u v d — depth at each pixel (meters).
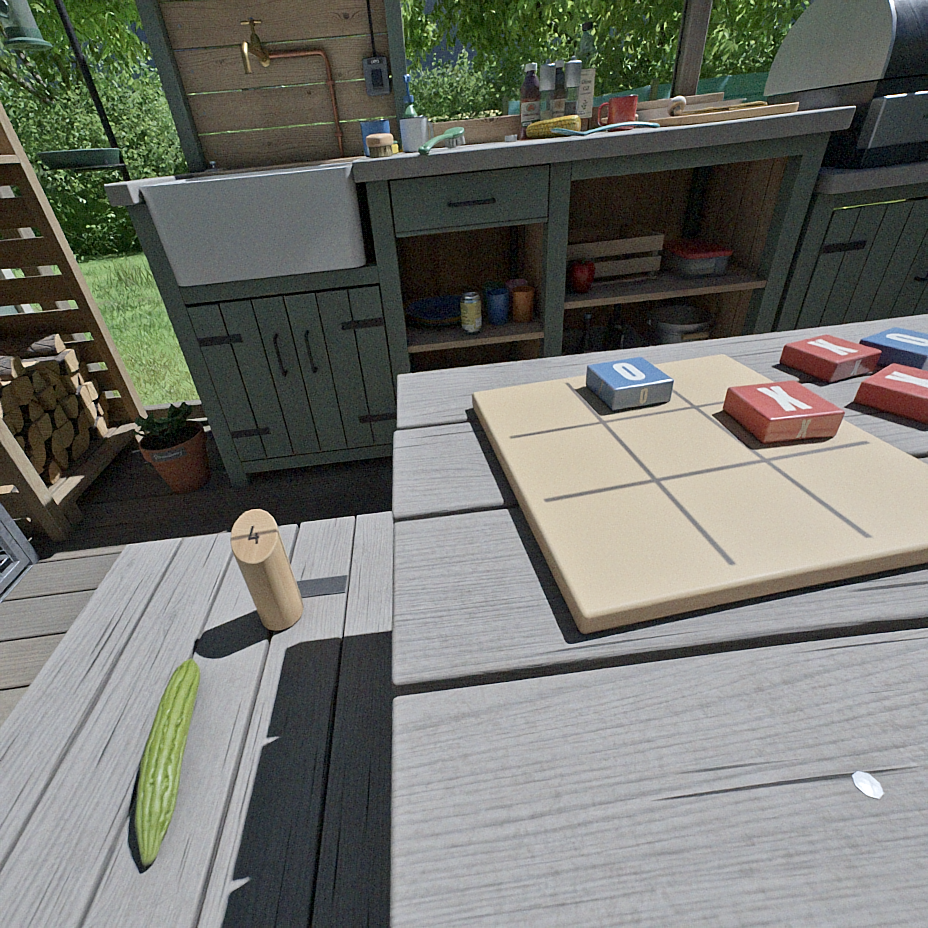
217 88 1.560
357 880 0.399
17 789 0.483
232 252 1.303
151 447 1.655
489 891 0.152
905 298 1.559
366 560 0.704
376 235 1.326
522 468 0.314
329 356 1.488
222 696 0.545
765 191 1.519
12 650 1.211
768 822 0.161
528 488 0.296
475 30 10.826
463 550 0.277
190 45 1.502
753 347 0.478
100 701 0.553
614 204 1.846
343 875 0.403
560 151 1.225
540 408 0.378
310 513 1.565
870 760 0.174
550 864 0.156
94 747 0.510
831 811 0.163
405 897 0.152
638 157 1.283
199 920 0.389
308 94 1.587
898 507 0.257
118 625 0.642
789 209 1.388
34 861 0.432
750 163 1.570
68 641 0.627
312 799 0.451
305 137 1.647
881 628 0.223
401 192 1.271
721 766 0.176
